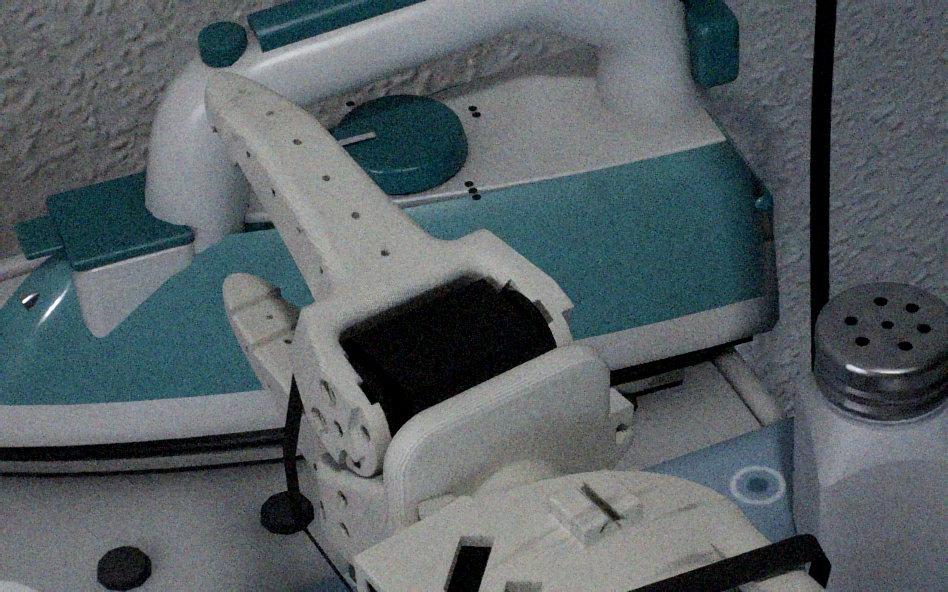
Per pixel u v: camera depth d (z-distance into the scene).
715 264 0.911
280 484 0.915
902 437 0.783
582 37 0.891
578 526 0.479
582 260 0.899
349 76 0.865
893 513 0.798
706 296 0.916
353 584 0.850
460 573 0.482
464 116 0.923
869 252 1.241
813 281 1.007
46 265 0.888
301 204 0.516
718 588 0.473
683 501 0.491
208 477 0.919
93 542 0.900
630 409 0.515
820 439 0.792
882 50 1.170
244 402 0.904
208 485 0.917
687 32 0.903
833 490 0.790
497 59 1.089
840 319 0.783
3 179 1.029
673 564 0.479
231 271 0.886
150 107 1.036
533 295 0.510
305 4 0.859
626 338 0.915
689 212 0.903
